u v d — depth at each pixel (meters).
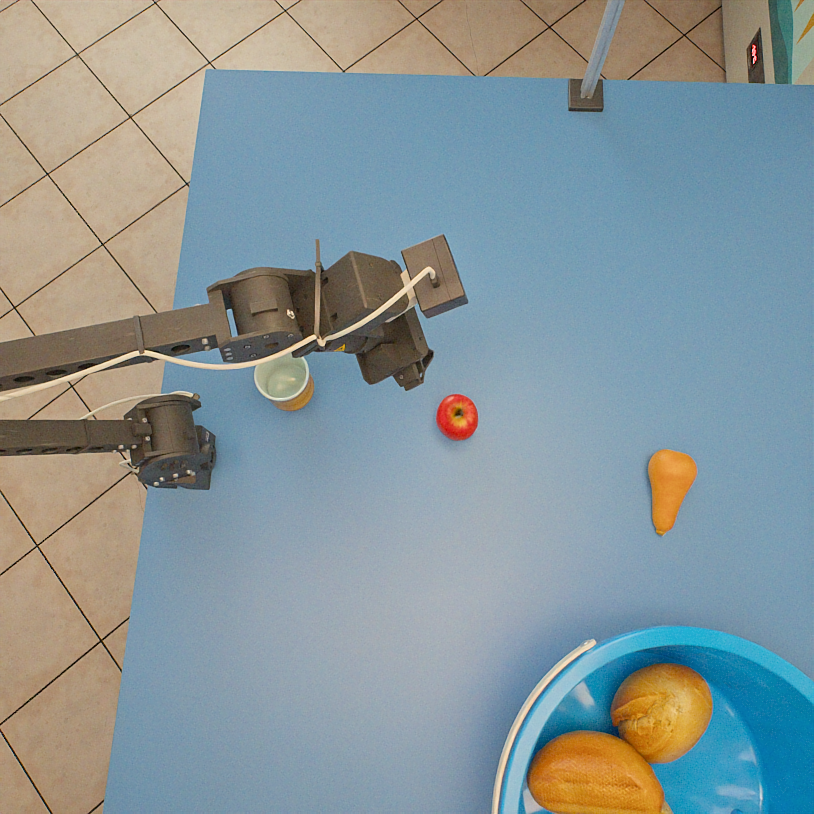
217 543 1.023
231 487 1.045
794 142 1.190
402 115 1.211
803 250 1.137
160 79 2.164
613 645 0.736
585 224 1.153
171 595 1.004
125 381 1.908
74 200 2.056
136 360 0.630
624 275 1.129
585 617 0.991
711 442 1.056
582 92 1.192
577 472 1.046
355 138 1.200
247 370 1.092
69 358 0.599
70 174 2.079
